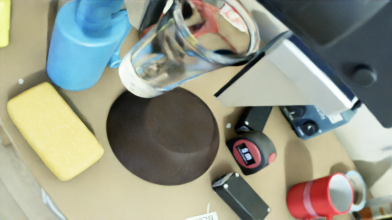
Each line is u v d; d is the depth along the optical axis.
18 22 0.390
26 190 0.920
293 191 0.481
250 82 0.107
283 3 0.054
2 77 0.345
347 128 0.638
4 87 0.342
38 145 0.299
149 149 0.364
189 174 0.394
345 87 0.078
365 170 0.647
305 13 0.051
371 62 0.060
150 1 0.116
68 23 0.294
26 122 0.300
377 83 0.062
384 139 0.576
